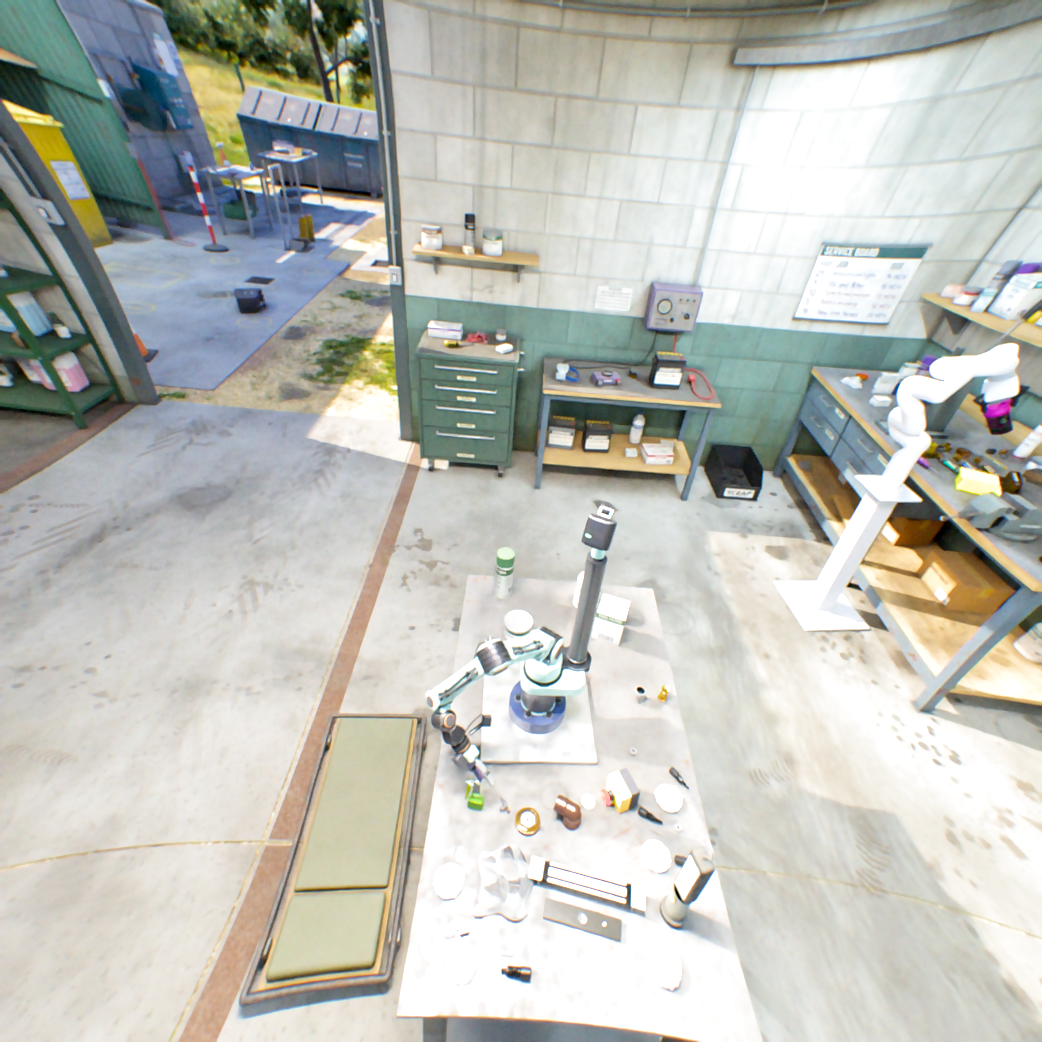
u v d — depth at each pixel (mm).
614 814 1487
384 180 3429
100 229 7532
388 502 3847
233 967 1894
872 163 3369
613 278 3739
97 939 1964
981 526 2515
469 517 3792
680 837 1458
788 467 4350
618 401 3701
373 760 2312
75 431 4196
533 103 3196
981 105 3283
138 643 2791
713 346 4002
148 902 2015
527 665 1546
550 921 1292
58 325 4106
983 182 3460
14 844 2163
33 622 2862
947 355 3796
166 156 10073
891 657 3136
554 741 1617
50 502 3562
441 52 3093
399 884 1995
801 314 3846
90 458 3954
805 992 1978
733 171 3373
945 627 3083
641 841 1441
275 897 1947
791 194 3441
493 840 1412
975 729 2835
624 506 4051
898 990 2035
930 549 3627
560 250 3641
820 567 3695
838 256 3629
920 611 3163
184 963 1907
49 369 3963
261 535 3476
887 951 2098
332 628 2952
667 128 3254
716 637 3133
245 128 11816
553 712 1638
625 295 3795
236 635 2870
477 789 1507
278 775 2337
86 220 7352
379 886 1975
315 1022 1812
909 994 2036
